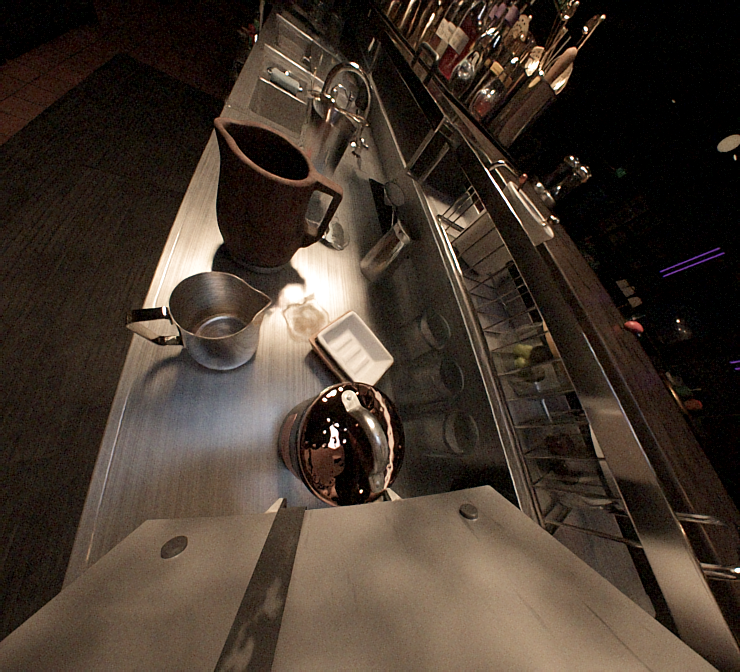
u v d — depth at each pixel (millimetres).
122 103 1131
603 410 122
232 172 214
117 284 805
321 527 62
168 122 1250
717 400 3300
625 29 3061
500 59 537
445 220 286
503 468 338
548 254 234
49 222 757
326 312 385
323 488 154
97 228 839
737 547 93
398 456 194
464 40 433
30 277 672
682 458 191
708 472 288
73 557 150
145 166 1059
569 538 157
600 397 124
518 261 176
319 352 310
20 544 468
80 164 894
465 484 332
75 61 1080
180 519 63
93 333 712
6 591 431
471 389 409
